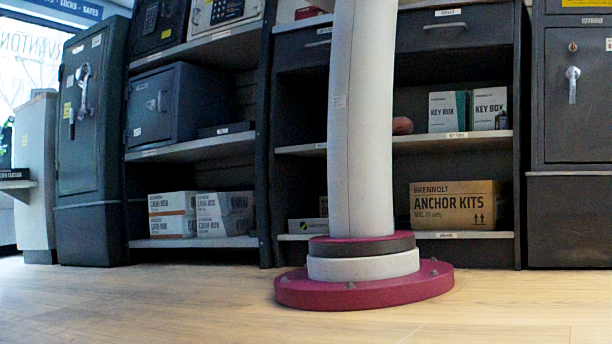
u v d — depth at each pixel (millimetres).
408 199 1758
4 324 488
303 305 841
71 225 1244
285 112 1359
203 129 1316
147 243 1341
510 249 1387
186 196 1399
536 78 1286
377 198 1005
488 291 1065
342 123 942
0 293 710
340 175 958
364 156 968
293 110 1408
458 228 1411
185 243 1339
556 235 1333
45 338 477
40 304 673
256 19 1227
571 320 823
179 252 1720
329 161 969
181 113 1293
